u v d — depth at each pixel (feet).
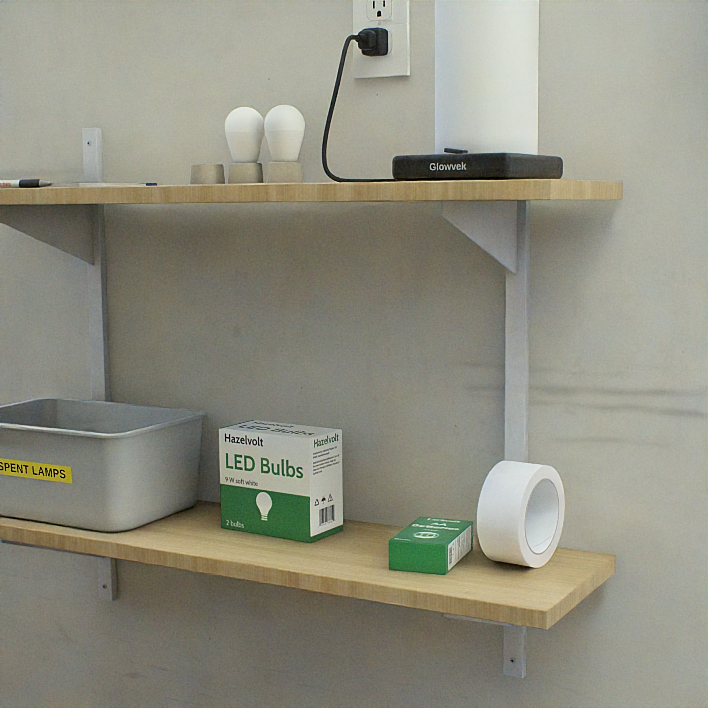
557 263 4.486
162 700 5.619
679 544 4.385
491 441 4.691
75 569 5.786
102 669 5.775
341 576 4.227
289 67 4.932
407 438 4.863
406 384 4.838
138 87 5.300
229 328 5.212
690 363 4.295
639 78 4.269
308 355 5.039
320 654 5.175
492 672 4.798
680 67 4.199
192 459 5.129
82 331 5.603
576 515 4.560
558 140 4.433
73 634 5.838
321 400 5.034
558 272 4.488
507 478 4.246
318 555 4.480
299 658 5.229
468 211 4.127
